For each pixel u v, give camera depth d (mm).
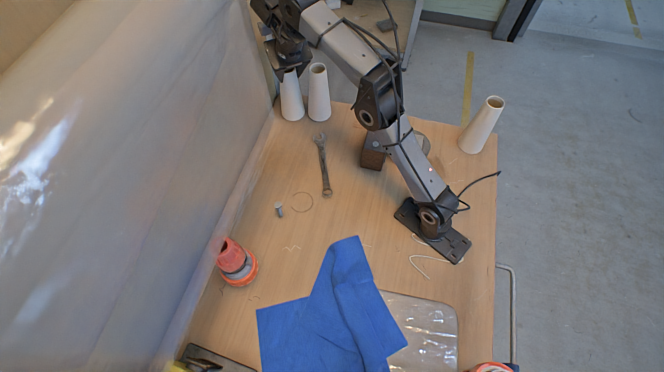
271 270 792
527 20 2406
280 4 641
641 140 2038
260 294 764
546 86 2265
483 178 914
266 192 896
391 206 876
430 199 706
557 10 2690
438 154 959
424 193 705
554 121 2112
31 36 345
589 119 2121
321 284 774
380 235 836
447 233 815
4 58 326
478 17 2499
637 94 2230
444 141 982
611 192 1858
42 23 353
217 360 678
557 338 1488
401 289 770
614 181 1893
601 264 1655
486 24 2516
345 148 969
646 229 1748
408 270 792
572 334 1496
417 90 2245
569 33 2546
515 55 2421
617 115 2138
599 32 2552
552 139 2041
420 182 677
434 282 778
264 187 904
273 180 915
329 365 689
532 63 2379
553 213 1793
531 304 1560
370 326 715
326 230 842
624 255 1678
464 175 924
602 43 2488
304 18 613
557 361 1442
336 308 746
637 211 1800
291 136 991
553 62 2384
